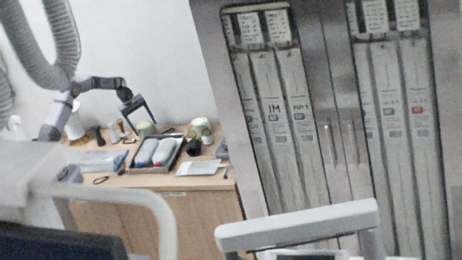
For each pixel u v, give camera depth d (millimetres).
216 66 2902
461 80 2655
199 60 3512
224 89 2951
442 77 2669
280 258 2456
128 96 3538
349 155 2961
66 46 2096
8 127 3674
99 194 1529
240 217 3297
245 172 3150
